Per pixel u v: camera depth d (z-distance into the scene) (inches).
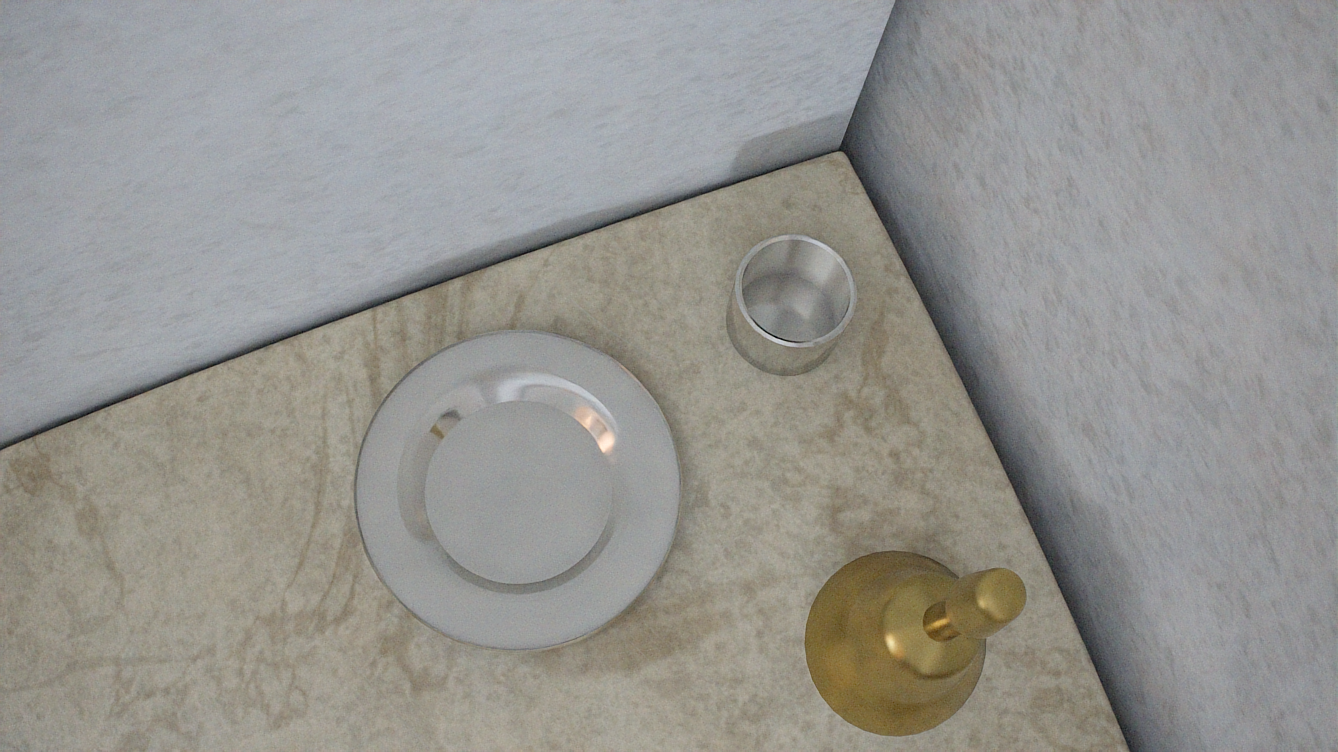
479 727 13.95
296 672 14.00
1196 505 12.29
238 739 13.63
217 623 14.12
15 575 14.06
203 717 13.68
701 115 14.81
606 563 14.35
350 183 12.93
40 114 9.38
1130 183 11.57
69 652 13.78
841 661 13.93
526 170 14.34
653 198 16.53
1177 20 9.81
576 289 16.07
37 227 10.88
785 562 14.95
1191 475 12.22
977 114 14.20
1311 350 9.56
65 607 13.99
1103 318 13.02
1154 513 13.25
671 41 12.91
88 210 11.08
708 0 12.41
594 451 15.09
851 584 14.37
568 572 14.47
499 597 14.15
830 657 14.09
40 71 8.88
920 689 13.17
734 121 15.31
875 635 13.16
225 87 10.38
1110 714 14.49
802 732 14.20
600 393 15.09
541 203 15.31
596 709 14.14
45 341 12.96
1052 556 16.39
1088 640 16.04
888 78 16.25
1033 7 12.07
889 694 13.54
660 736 14.07
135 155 10.66
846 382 15.87
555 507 14.80
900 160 16.88
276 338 15.69
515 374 15.13
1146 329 12.22
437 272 15.93
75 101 9.49
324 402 15.26
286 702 13.86
